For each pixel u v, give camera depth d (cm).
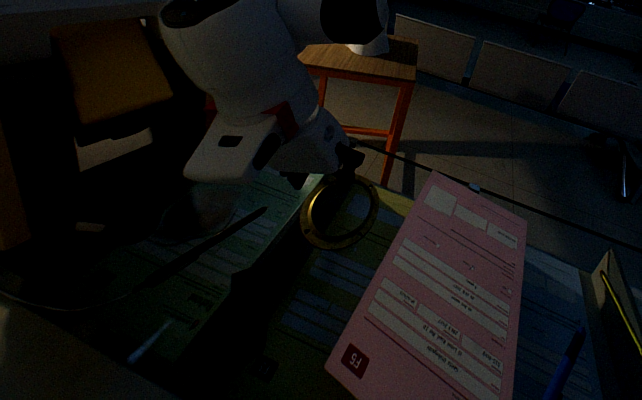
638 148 182.6
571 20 368.8
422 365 31.1
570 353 34.2
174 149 36.8
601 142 208.1
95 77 28.7
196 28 21.0
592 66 363.7
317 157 32.8
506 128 197.1
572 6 356.1
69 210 29.7
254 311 27.7
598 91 147.1
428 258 41.3
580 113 156.8
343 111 174.5
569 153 187.5
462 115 199.3
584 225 138.2
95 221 33.2
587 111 154.9
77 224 34.6
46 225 28.6
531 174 161.8
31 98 24.6
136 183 34.4
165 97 31.5
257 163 24.5
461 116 198.0
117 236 34.5
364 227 43.1
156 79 31.9
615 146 207.5
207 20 21.2
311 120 32.5
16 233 26.8
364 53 107.2
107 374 26.0
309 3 29.9
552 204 145.5
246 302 28.1
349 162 37.1
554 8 366.2
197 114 37.7
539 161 173.5
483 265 42.1
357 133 147.1
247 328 26.6
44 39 26.0
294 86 28.2
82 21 27.7
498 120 203.8
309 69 94.0
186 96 35.6
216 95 24.4
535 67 150.7
